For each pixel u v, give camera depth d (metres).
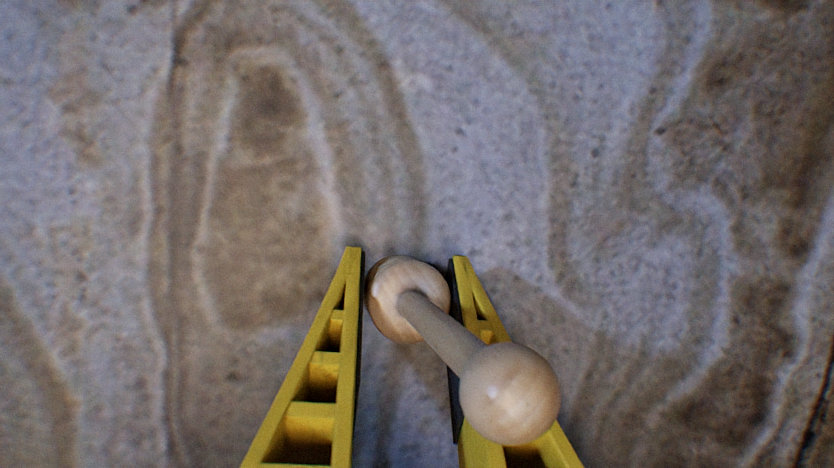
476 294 0.159
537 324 0.190
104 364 0.173
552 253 0.190
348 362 0.133
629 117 0.192
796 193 0.201
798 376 0.204
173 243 0.174
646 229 0.194
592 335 0.193
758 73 0.198
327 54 0.178
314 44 0.178
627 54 0.192
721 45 0.196
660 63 0.193
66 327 0.171
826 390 0.205
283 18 0.176
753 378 0.201
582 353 0.193
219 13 0.174
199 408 0.177
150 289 0.174
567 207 0.190
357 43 0.180
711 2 0.195
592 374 0.193
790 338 0.203
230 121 0.175
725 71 0.196
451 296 0.163
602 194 0.192
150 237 0.173
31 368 0.170
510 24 0.186
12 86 0.167
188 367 0.176
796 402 0.204
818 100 0.201
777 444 0.203
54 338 0.170
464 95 0.185
